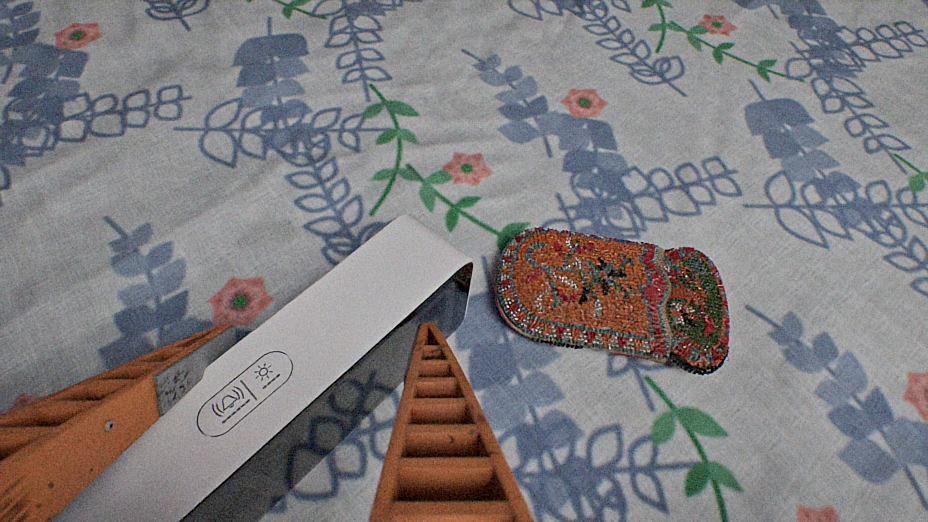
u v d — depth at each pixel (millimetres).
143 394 125
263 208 267
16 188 265
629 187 288
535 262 235
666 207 282
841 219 284
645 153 301
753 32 366
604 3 373
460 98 316
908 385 237
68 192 265
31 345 224
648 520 203
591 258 238
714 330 226
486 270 256
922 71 354
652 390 229
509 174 288
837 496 211
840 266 269
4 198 261
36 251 247
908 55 362
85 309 234
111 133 287
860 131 321
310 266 251
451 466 86
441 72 327
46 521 95
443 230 266
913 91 343
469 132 302
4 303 233
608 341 223
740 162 302
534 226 271
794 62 351
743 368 237
